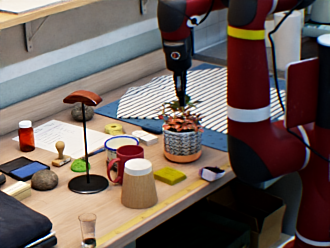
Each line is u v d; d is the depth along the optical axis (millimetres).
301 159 1705
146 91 2781
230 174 2116
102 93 2830
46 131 2539
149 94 2747
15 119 2570
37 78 2622
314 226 1735
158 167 2182
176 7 1938
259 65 1600
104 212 1964
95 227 1895
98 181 2125
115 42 2843
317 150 1690
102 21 2769
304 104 1651
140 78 2959
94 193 2073
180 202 1976
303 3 1599
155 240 2764
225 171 2073
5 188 2085
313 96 1653
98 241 1827
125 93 2794
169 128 2216
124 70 2882
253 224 2820
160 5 1965
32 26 2548
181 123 2244
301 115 1660
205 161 2183
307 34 3267
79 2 2339
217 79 2832
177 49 1979
